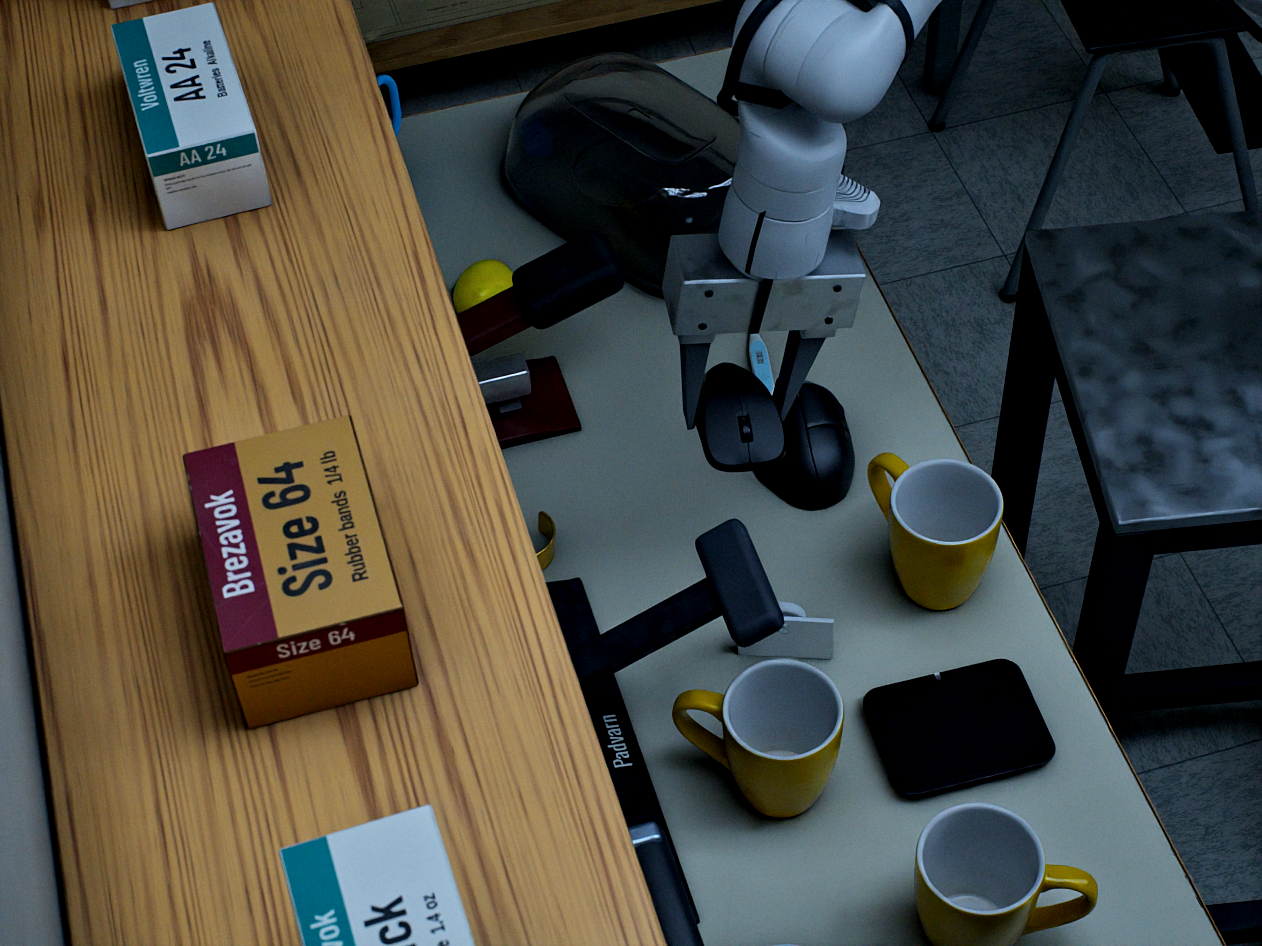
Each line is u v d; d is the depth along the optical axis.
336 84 1.248
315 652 0.928
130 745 0.953
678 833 1.601
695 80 2.170
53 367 1.106
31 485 1.054
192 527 1.034
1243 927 2.371
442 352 1.104
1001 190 3.365
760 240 1.424
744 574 1.525
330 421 0.995
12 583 1.004
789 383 1.576
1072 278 1.962
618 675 1.696
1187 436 1.833
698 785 1.627
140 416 1.082
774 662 1.570
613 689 1.680
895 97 3.519
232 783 0.938
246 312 1.128
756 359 1.902
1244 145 3.071
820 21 1.308
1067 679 1.680
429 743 0.949
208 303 1.133
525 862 0.908
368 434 1.069
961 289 3.225
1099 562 1.846
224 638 0.915
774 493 1.813
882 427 1.857
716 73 2.176
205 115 1.149
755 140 1.379
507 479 1.047
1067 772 1.625
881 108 3.502
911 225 3.319
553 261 1.782
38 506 1.045
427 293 1.133
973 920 1.438
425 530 1.028
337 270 1.146
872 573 1.754
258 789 0.936
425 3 3.235
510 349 1.932
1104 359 1.895
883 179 3.390
